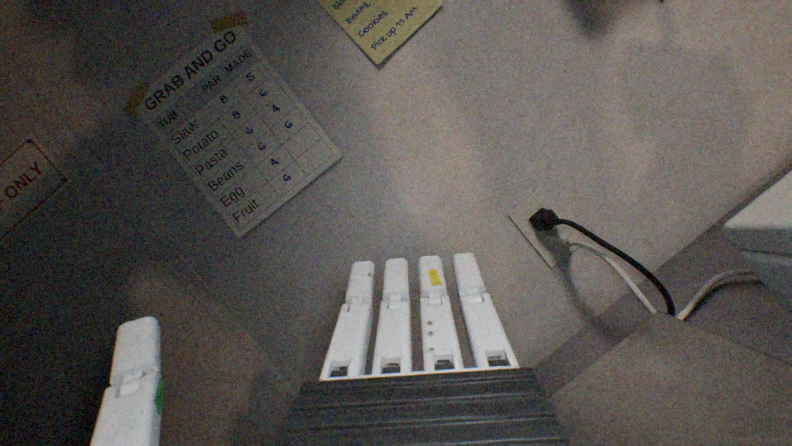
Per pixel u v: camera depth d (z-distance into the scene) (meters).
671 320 0.308
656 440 0.233
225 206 0.498
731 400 0.221
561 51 0.487
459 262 0.174
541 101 0.491
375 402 0.087
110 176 0.498
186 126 0.495
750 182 0.494
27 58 0.495
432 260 0.178
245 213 0.498
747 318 0.323
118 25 0.491
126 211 0.500
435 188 0.498
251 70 0.491
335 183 0.499
